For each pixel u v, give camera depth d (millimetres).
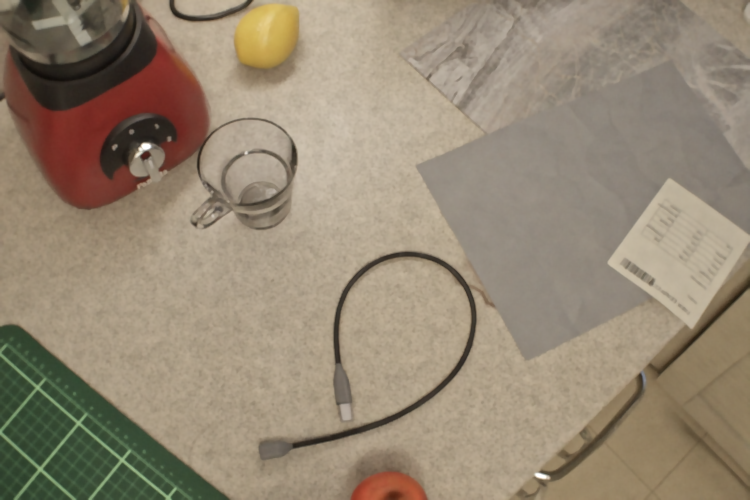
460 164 819
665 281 769
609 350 744
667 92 859
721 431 1482
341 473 695
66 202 770
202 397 719
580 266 776
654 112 848
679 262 777
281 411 715
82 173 729
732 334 1276
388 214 796
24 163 811
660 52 882
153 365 729
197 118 772
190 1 899
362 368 733
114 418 704
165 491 680
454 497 688
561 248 784
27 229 781
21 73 688
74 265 767
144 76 709
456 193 806
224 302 755
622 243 784
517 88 856
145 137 735
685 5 912
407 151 825
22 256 769
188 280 763
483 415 718
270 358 735
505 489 692
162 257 772
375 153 823
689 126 842
